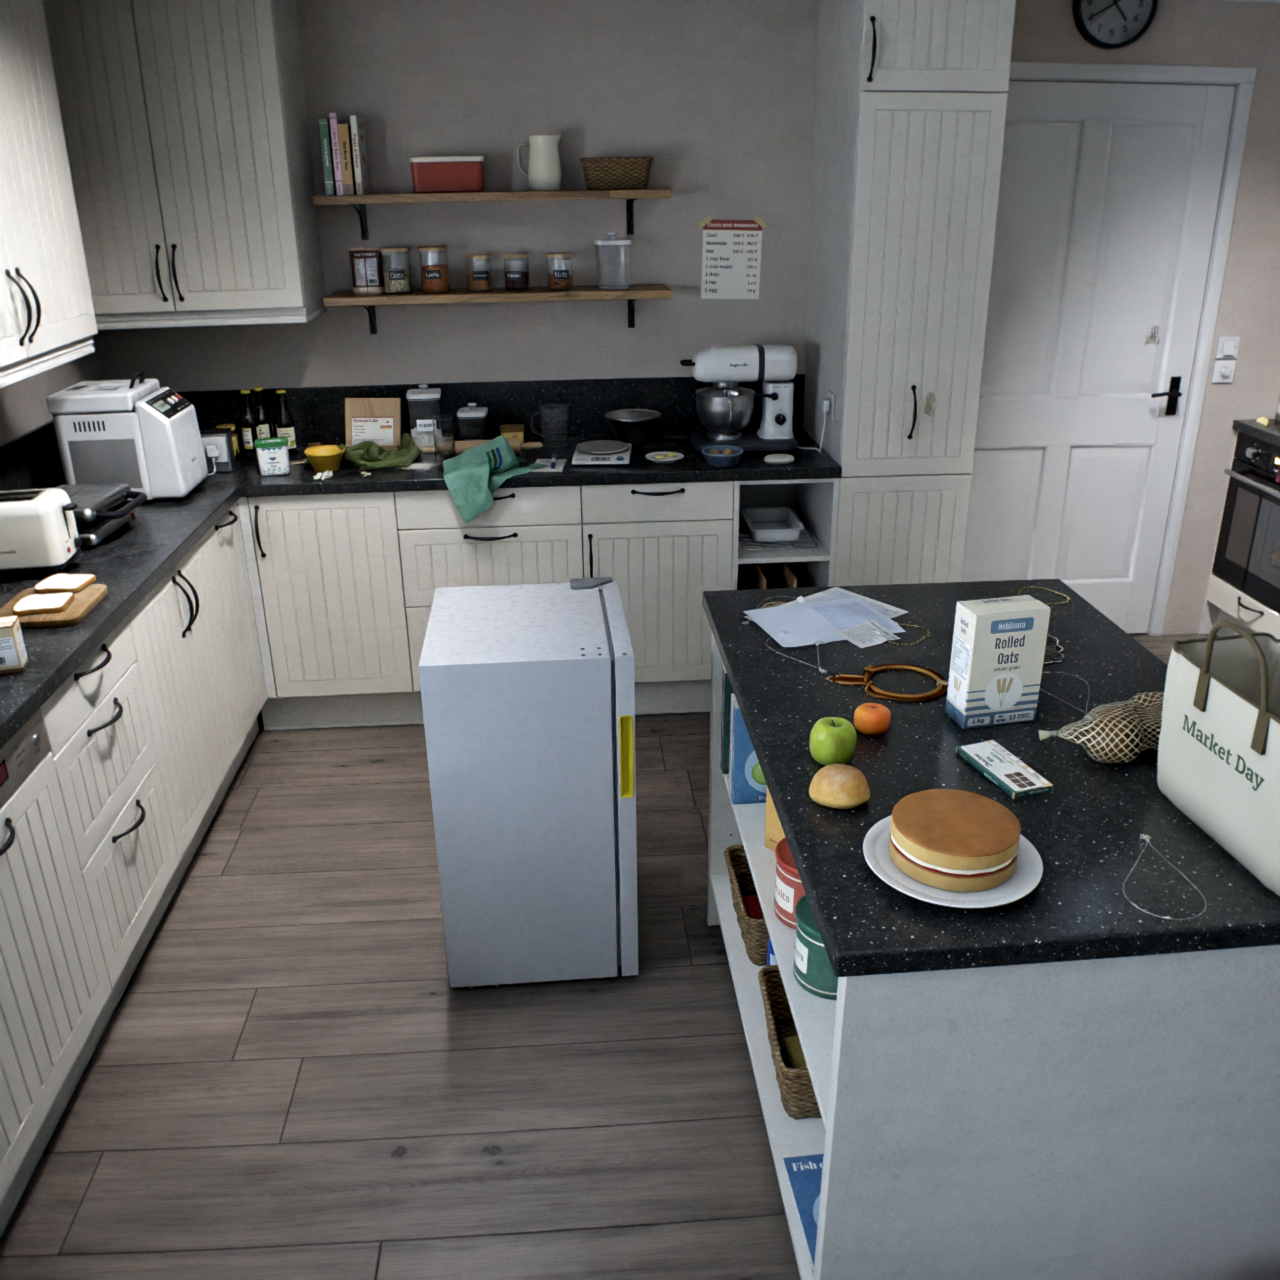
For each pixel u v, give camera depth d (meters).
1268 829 1.432
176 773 2.880
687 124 3.735
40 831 2.113
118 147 3.299
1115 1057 1.478
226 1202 2.078
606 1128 2.247
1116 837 1.575
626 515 3.633
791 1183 1.887
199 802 3.047
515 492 3.576
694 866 3.111
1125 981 1.426
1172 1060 1.489
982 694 1.872
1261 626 4.192
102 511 2.877
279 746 3.798
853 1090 1.463
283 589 3.644
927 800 1.532
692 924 2.868
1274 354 4.190
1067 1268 1.642
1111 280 4.051
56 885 2.169
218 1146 2.204
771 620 2.362
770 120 3.748
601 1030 2.511
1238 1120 1.546
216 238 3.420
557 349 3.995
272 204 3.394
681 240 3.880
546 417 4.072
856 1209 1.554
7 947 1.963
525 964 2.620
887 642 2.248
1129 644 2.224
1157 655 4.425
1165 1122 1.535
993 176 3.304
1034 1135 1.523
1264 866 1.446
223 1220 2.041
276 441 3.574
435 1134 2.235
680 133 3.744
